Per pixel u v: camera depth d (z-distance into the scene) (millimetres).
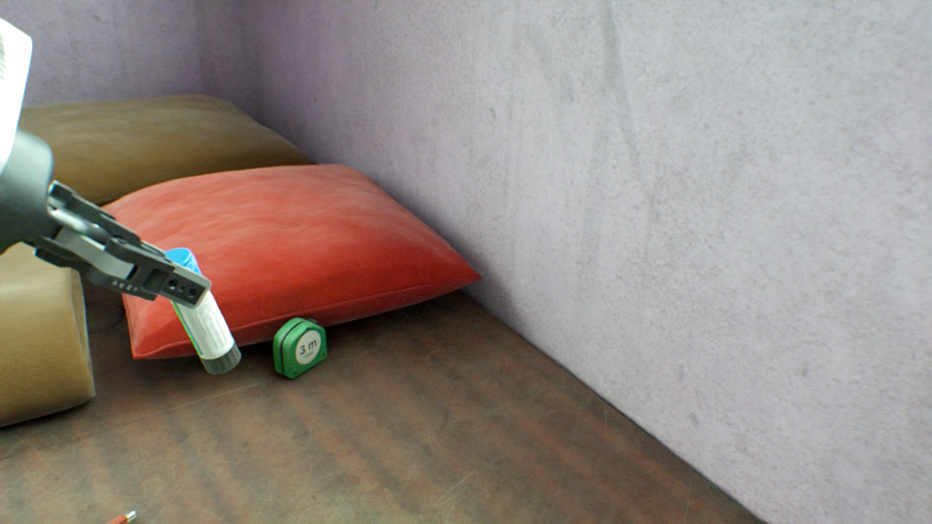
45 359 779
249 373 891
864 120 556
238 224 950
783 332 654
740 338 695
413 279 964
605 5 750
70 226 411
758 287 666
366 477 742
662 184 736
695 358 747
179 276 484
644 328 800
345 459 764
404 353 940
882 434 596
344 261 925
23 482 721
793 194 618
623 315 823
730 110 652
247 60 1656
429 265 972
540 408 850
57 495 707
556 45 823
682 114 697
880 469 604
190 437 786
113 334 956
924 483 575
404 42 1100
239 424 808
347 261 927
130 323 864
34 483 720
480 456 775
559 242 891
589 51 782
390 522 691
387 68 1161
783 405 670
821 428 642
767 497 707
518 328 1004
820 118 584
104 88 1527
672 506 721
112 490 715
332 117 1378
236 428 802
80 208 433
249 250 903
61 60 1468
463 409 844
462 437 801
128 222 997
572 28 797
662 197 739
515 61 890
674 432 794
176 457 759
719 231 689
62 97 1493
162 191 1037
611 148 785
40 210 401
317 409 835
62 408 799
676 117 704
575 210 855
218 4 1581
